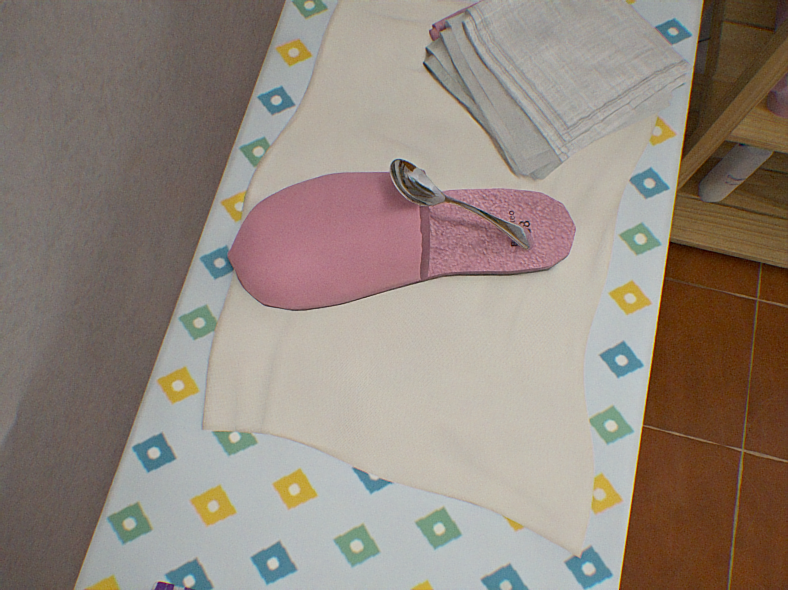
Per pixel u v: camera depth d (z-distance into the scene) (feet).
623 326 1.620
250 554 1.473
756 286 4.747
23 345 2.081
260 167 1.742
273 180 1.731
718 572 4.204
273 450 1.537
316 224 1.505
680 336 4.643
